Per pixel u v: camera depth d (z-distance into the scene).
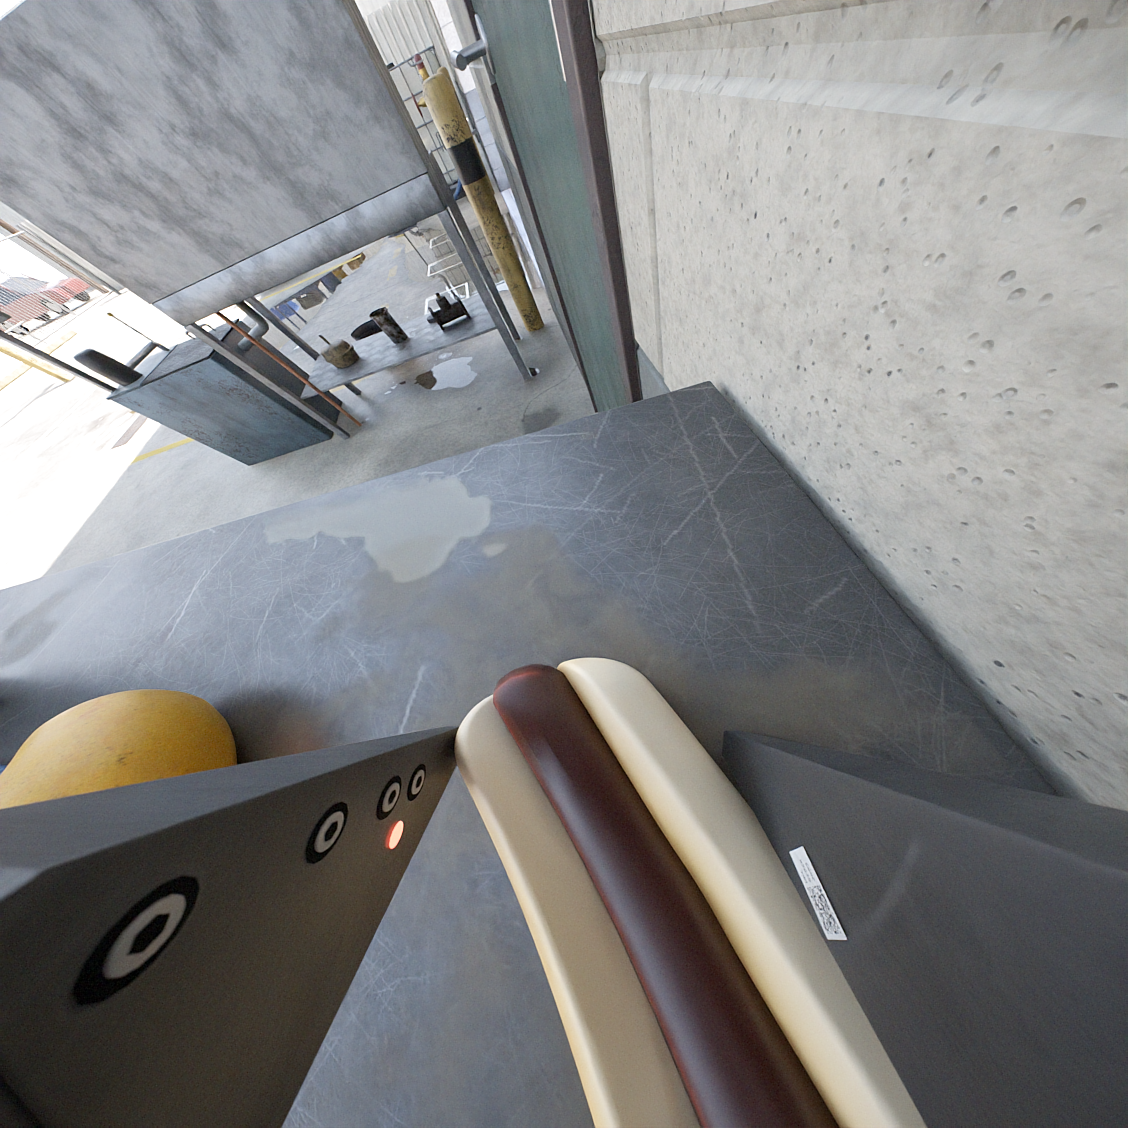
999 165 0.060
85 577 0.287
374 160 1.015
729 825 0.074
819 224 0.099
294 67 0.854
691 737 0.089
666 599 0.140
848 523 0.136
